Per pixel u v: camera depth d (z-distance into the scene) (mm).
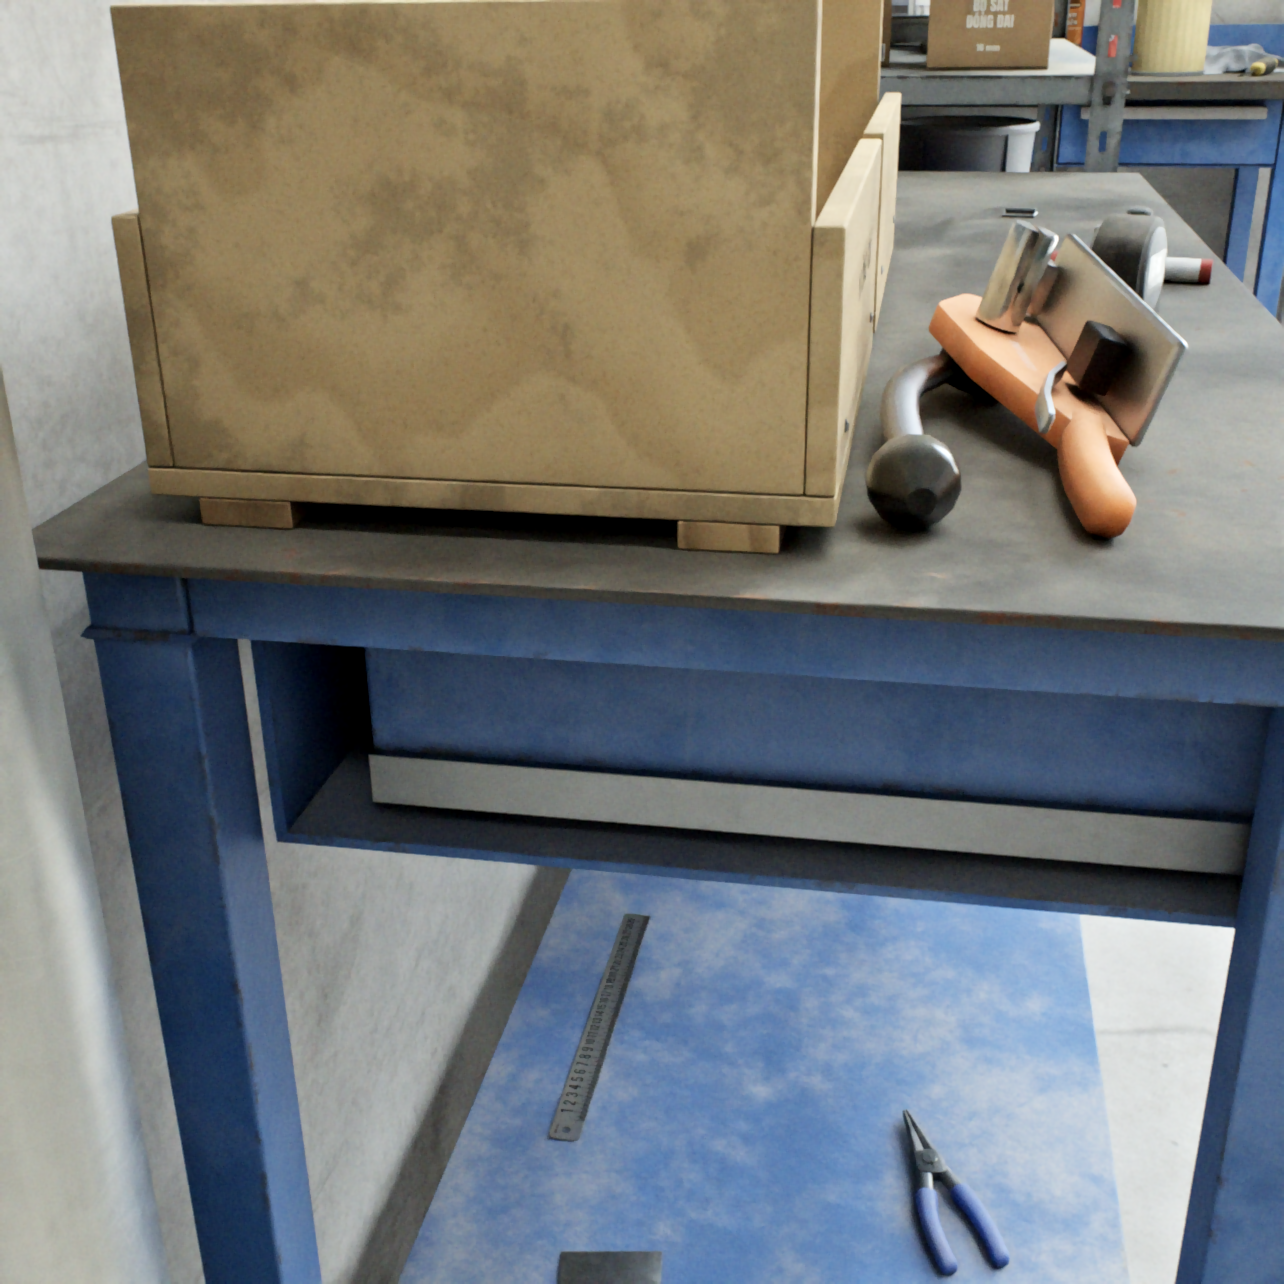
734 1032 1349
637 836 711
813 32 508
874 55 1073
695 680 665
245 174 564
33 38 659
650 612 591
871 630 576
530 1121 1248
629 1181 1184
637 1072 1302
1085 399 703
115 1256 578
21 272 661
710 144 529
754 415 565
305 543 605
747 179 531
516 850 701
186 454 615
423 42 533
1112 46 3387
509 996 1593
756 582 559
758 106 521
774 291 545
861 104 1087
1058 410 674
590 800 693
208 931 693
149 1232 602
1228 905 652
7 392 656
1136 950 1772
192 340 595
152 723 653
